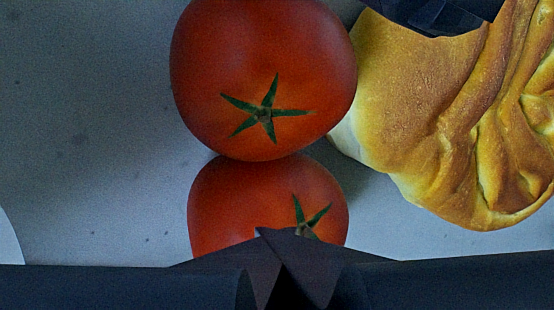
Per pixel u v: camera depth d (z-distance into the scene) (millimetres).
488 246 485
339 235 329
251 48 266
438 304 55
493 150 363
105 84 304
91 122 308
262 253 103
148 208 342
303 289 82
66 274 57
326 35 276
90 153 315
